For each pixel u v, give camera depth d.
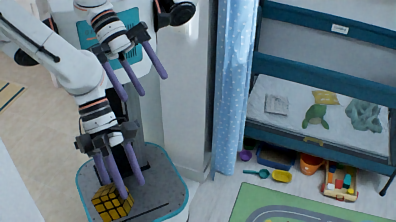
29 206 0.652
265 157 2.229
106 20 0.780
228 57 1.500
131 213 1.643
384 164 1.865
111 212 0.699
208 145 1.997
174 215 1.651
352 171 2.088
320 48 2.282
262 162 2.171
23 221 0.643
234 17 1.365
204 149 1.931
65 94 2.676
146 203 1.685
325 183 2.019
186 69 1.611
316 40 2.257
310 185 2.079
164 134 1.958
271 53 2.453
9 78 2.831
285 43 2.322
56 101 2.617
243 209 1.959
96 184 1.760
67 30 1.007
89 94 0.698
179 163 2.074
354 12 2.035
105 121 0.698
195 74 1.610
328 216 1.913
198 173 2.047
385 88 1.578
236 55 1.470
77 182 1.766
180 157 2.035
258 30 2.292
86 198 1.697
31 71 2.897
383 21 1.991
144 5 1.074
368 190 2.040
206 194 2.040
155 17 1.132
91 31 1.027
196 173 2.054
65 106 2.576
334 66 2.322
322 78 1.693
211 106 1.827
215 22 1.510
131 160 0.751
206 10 1.381
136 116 1.593
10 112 2.527
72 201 1.988
